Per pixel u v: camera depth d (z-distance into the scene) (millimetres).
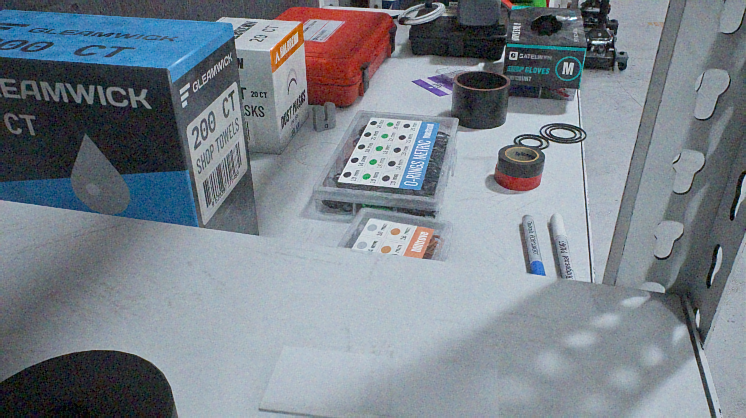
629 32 4459
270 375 279
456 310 315
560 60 966
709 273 301
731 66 265
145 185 536
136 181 535
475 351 291
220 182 587
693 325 305
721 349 1814
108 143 520
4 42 529
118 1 910
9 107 520
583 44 957
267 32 866
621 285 333
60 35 546
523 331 302
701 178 293
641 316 311
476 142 912
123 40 535
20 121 525
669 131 285
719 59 265
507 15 1273
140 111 498
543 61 972
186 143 514
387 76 1147
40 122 522
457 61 1216
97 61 489
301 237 706
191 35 547
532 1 2392
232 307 318
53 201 564
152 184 534
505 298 323
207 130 550
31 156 542
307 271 343
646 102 314
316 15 1202
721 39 261
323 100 1010
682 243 312
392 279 336
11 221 387
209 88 546
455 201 772
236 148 618
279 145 871
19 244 366
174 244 365
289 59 872
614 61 3704
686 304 318
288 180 818
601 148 2910
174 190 533
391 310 315
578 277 643
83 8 842
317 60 986
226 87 581
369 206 746
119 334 302
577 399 267
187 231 376
